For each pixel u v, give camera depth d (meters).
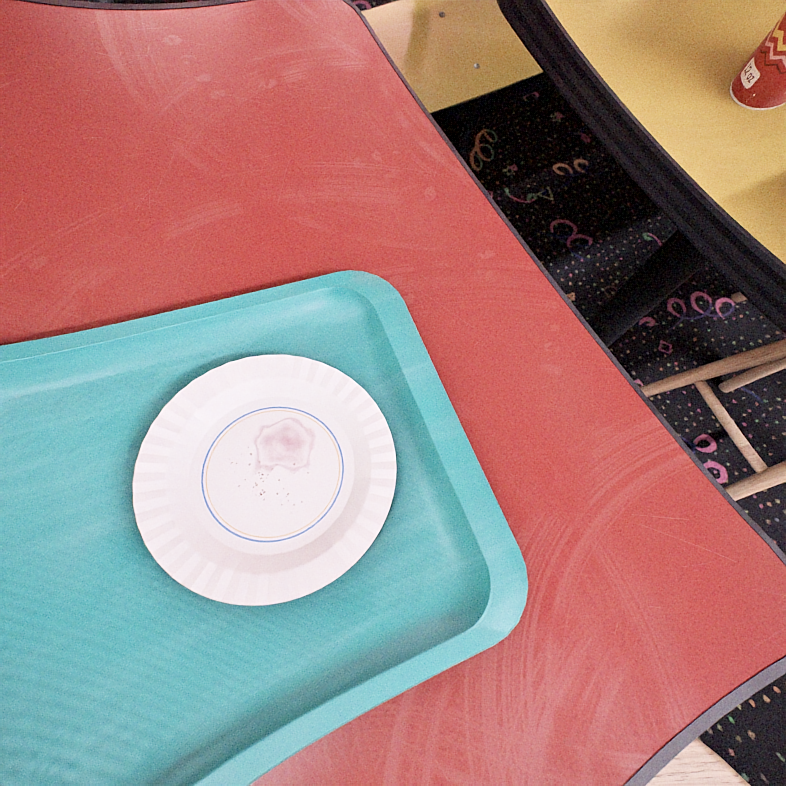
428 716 0.314
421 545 0.348
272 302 0.391
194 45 0.510
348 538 0.333
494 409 0.401
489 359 0.418
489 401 0.403
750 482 1.049
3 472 0.336
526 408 0.405
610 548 0.368
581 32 0.593
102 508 0.333
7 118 0.445
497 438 0.391
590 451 0.397
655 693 0.337
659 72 0.580
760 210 0.518
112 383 0.367
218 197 0.448
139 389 0.367
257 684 0.306
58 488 0.336
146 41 0.501
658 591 0.361
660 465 0.399
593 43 0.588
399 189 0.479
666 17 0.608
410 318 0.401
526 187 1.521
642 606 0.356
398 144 0.501
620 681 0.336
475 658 0.329
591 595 0.354
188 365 0.379
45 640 0.305
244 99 0.496
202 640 0.311
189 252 0.422
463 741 0.312
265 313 0.394
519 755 0.313
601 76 0.572
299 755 0.300
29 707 0.296
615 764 0.320
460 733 0.313
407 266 0.445
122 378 0.369
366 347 0.403
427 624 0.326
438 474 0.360
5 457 0.340
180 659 0.307
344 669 0.310
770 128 0.559
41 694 0.298
